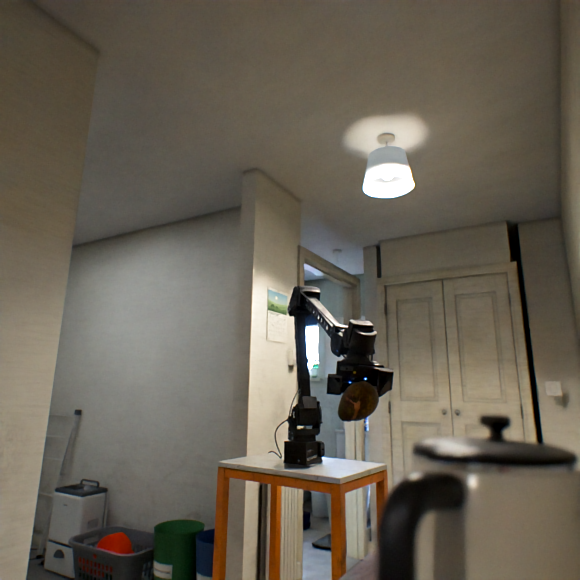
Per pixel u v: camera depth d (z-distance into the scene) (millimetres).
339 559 1150
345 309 3689
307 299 1478
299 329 1563
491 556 284
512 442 338
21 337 1331
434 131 2186
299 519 2510
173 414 3009
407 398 3393
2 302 1296
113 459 3200
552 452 312
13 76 1400
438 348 3344
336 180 2707
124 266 3606
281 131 2204
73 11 1518
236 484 2190
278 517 1611
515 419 2994
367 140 2273
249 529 2150
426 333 3419
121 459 3160
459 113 2043
